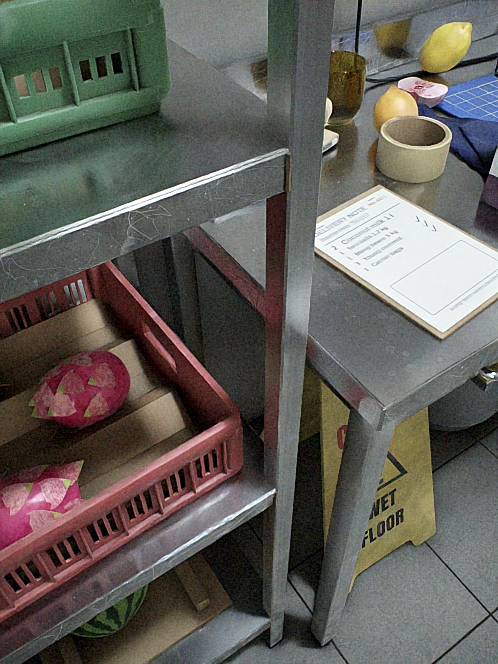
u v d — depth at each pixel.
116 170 0.389
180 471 0.715
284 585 0.986
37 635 0.626
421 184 0.787
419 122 0.815
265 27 0.884
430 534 1.328
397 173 0.787
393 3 0.992
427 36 1.039
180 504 0.703
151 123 0.433
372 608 1.235
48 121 0.396
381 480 1.143
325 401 0.969
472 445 1.504
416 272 0.658
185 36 0.823
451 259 0.673
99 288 0.905
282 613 1.080
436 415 1.442
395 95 0.824
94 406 0.734
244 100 0.456
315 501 1.402
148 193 0.371
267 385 0.619
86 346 0.886
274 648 1.185
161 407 0.779
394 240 0.698
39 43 0.364
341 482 0.759
